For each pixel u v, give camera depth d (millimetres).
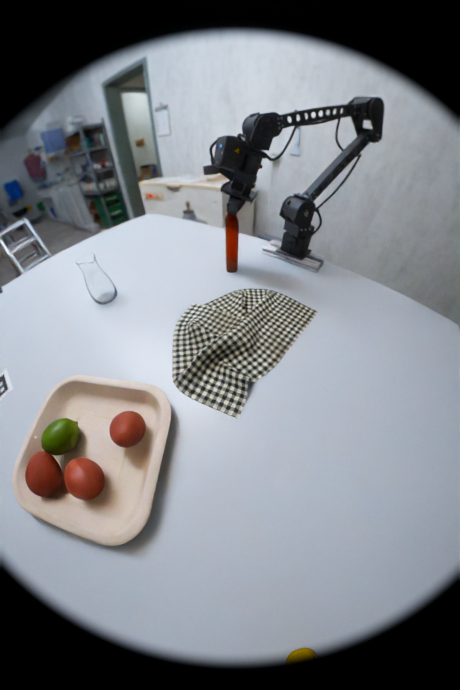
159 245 778
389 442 309
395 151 854
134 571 190
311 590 179
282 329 477
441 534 197
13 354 412
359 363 419
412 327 501
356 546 212
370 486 266
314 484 274
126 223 999
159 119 1469
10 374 374
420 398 361
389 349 447
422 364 418
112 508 240
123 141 2003
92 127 1816
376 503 248
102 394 345
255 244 784
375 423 333
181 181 1454
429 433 312
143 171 3536
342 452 303
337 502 255
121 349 432
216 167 407
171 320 492
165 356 422
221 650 127
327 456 300
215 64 897
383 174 1000
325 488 269
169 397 364
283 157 1290
